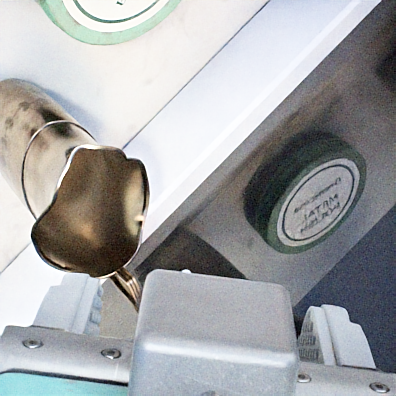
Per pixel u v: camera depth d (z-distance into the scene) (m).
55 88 0.605
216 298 0.207
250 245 1.785
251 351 0.188
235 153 0.654
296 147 1.830
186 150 0.645
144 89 0.650
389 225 1.684
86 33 0.548
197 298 0.206
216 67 0.663
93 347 0.227
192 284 0.212
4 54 0.568
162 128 0.661
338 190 1.754
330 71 0.663
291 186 1.800
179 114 0.660
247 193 1.834
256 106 0.639
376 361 1.594
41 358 0.219
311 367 0.231
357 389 0.224
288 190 1.799
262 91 0.638
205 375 0.188
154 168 0.650
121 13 0.555
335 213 1.738
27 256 0.665
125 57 0.624
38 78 0.592
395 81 1.798
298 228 1.757
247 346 0.188
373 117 1.786
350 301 1.656
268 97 0.641
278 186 1.811
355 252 1.690
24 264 0.663
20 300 0.652
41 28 0.572
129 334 2.267
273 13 0.661
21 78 0.585
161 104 0.668
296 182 1.799
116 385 0.215
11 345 0.223
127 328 2.249
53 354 0.221
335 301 1.668
